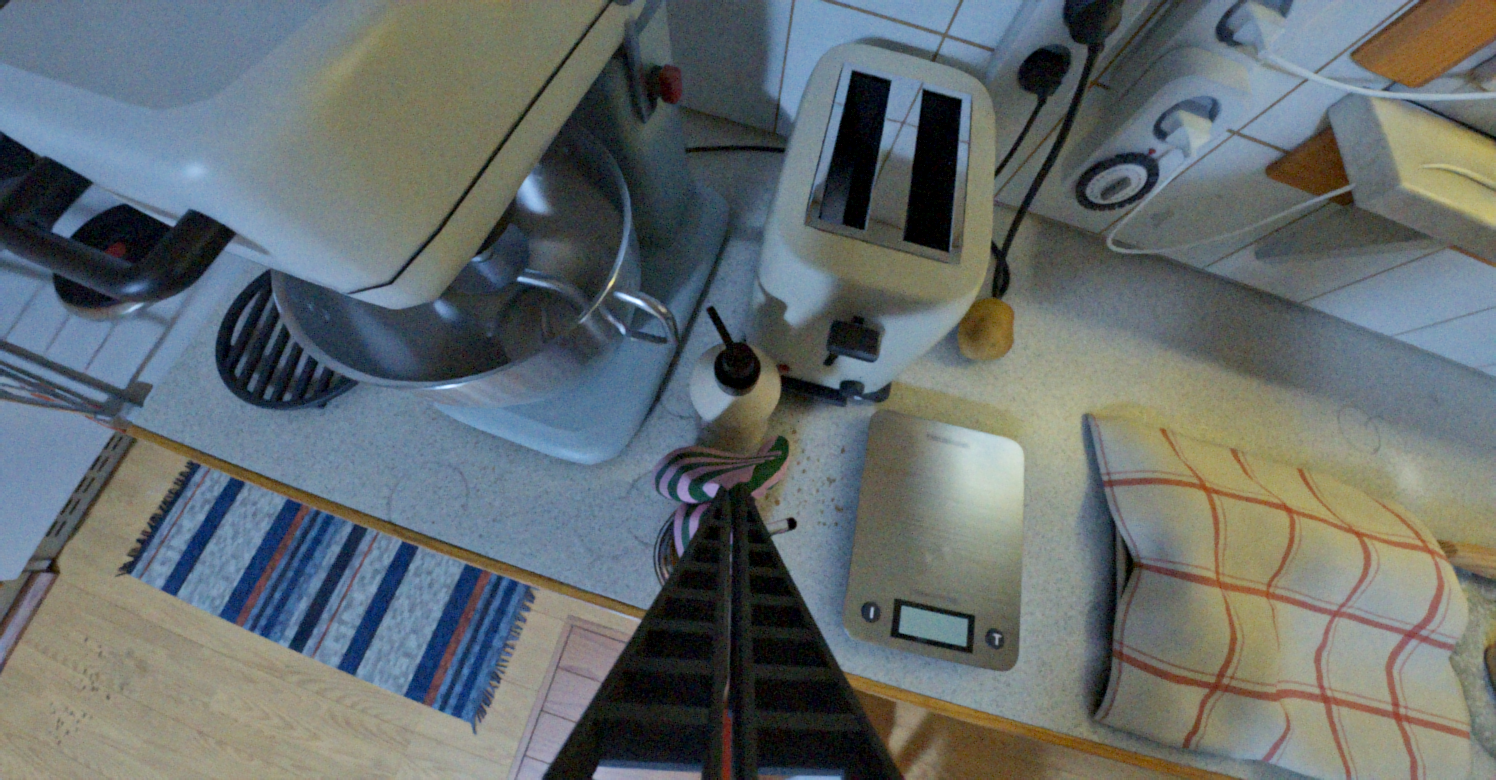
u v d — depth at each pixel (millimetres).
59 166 107
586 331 230
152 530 1073
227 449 351
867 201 267
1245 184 396
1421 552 353
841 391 363
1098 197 371
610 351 279
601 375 364
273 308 376
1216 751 325
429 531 346
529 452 373
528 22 159
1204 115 292
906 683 340
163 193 101
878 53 303
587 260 360
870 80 298
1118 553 371
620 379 364
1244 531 346
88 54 93
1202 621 313
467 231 168
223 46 97
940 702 337
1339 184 354
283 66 98
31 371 363
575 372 253
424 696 1020
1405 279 425
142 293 100
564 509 360
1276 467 412
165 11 99
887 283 241
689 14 410
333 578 1083
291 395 370
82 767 896
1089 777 1084
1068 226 509
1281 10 260
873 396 393
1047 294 473
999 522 364
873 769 80
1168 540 342
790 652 104
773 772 90
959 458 379
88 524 1064
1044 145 427
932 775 1061
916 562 348
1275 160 368
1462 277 400
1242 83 275
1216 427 438
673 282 398
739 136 509
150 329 392
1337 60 291
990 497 370
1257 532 348
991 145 283
